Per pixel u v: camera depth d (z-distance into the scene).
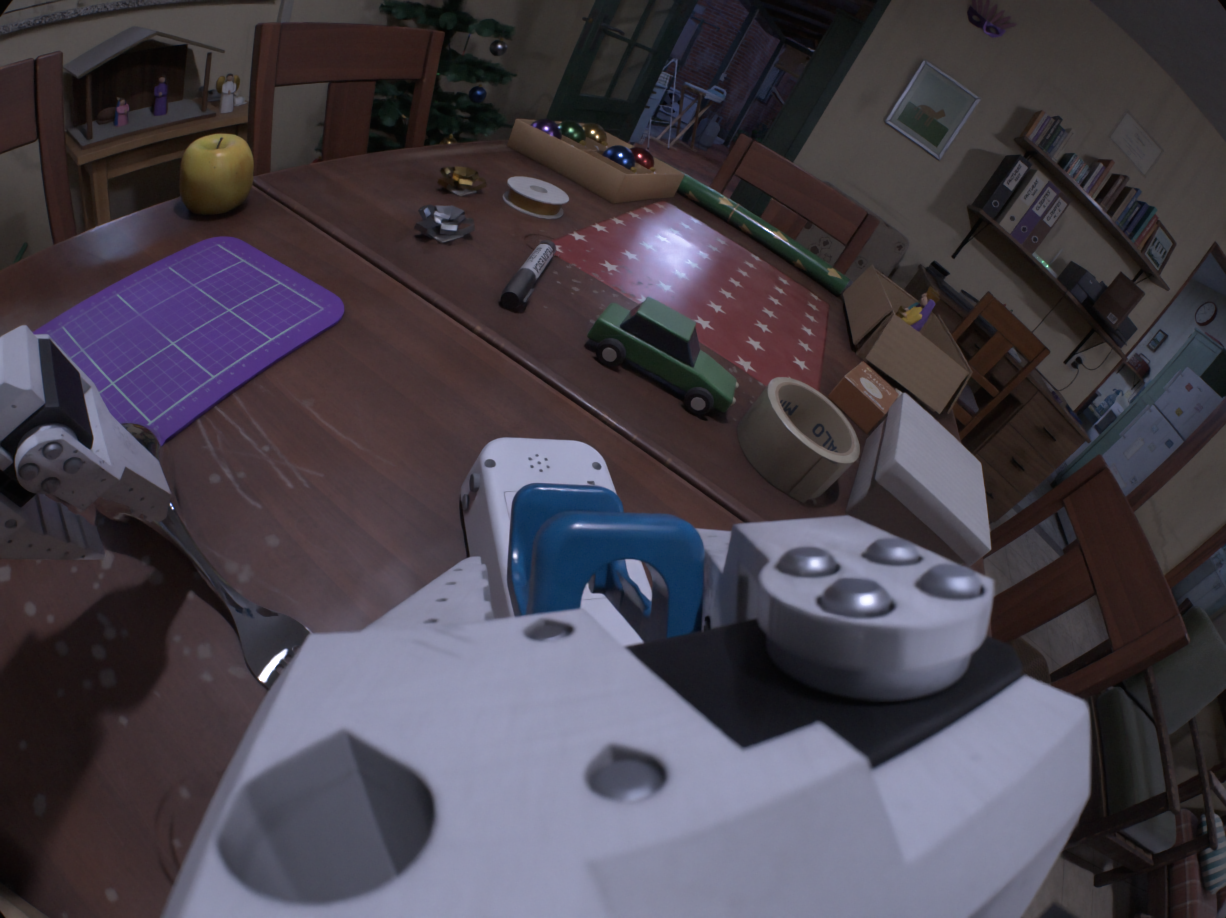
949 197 2.028
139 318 0.242
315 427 0.262
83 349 0.207
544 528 0.079
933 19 1.551
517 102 2.509
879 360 0.663
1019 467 2.053
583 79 1.817
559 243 0.534
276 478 0.231
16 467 0.070
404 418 0.293
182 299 0.269
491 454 0.249
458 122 1.435
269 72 0.470
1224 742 1.127
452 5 1.210
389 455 0.272
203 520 0.198
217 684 0.159
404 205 0.470
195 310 0.268
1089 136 1.459
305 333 0.298
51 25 0.418
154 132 0.797
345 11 1.243
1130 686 1.120
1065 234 1.791
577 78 1.776
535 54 2.296
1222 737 1.157
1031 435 1.950
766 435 0.385
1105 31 1.095
